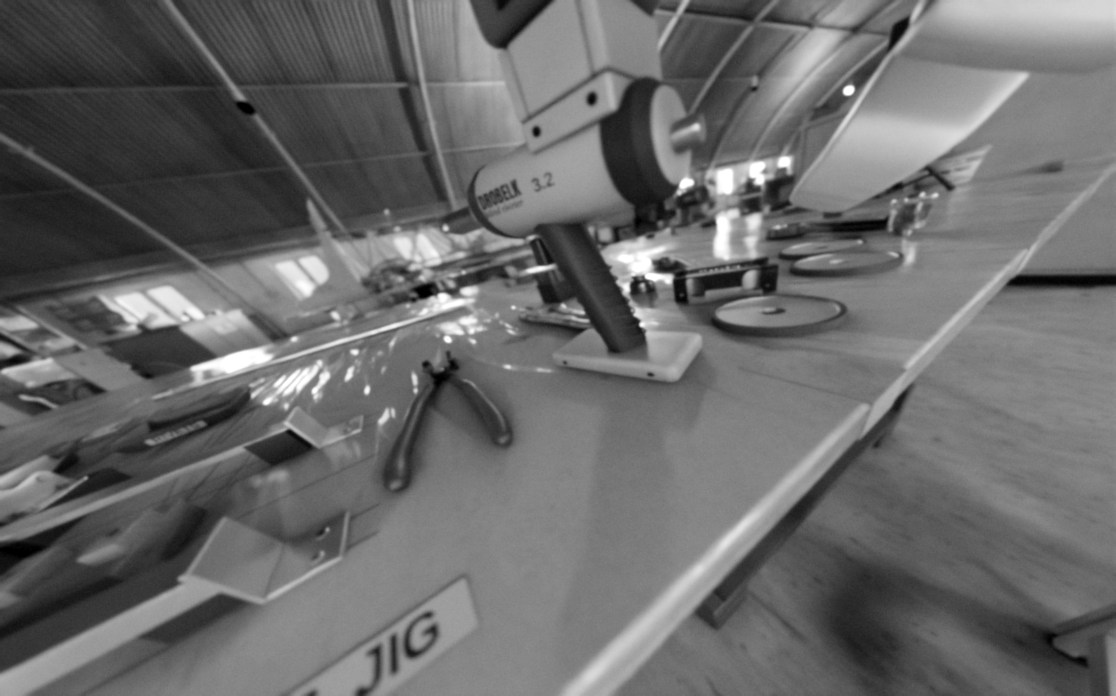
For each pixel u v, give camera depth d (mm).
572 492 141
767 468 129
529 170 161
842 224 579
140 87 3296
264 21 3273
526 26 121
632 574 103
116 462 311
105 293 4932
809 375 181
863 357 186
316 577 131
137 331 5258
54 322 4778
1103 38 89
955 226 404
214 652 111
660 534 114
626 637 89
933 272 280
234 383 532
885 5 7175
